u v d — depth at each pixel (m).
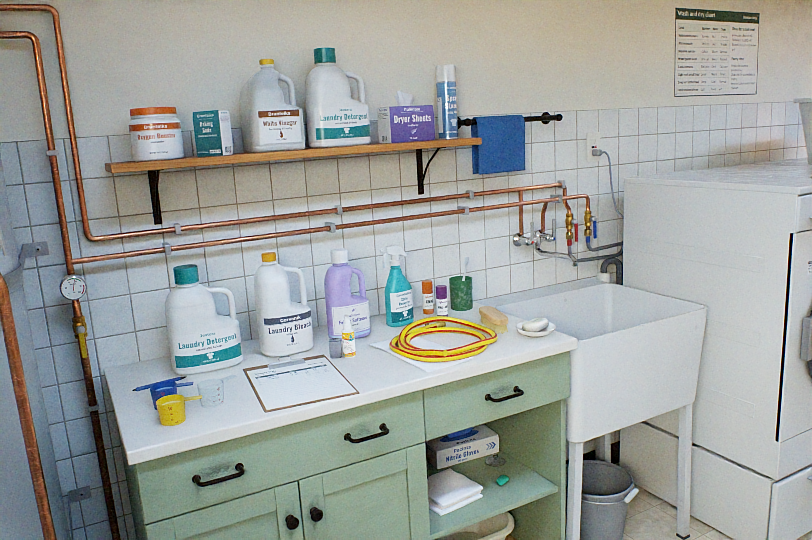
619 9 2.555
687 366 2.196
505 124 2.278
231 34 1.895
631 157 2.706
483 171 2.267
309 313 1.911
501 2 2.300
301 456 1.563
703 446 2.409
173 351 1.764
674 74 2.745
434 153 2.145
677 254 2.390
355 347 1.930
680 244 2.373
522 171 2.457
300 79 2.011
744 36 2.916
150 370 1.832
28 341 1.392
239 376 1.749
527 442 2.140
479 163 2.255
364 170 2.158
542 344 1.862
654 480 2.648
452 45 2.236
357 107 1.965
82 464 1.887
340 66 2.063
